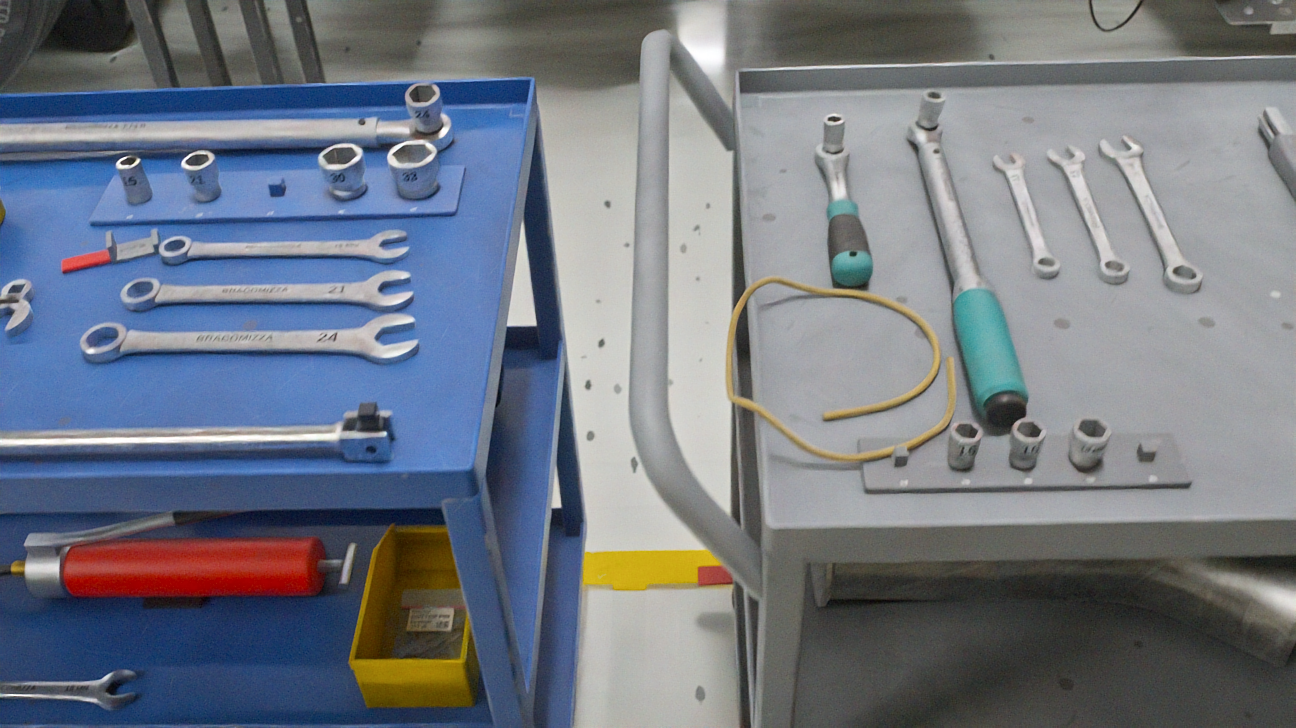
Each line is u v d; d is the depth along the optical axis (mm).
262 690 1172
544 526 1268
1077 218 1105
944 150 1192
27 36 2515
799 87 1271
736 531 844
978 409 920
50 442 925
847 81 1265
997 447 901
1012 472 883
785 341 1002
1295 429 909
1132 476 875
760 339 1005
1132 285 1036
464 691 1132
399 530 1260
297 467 922
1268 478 876
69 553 1229
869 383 963
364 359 1007
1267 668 1145
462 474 875
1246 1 2412
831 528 824
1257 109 1224
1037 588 1145
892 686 1149
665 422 814
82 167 1232
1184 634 1176
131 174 1150
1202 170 1152
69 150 1233
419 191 1152
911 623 1199
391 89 1273
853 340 1000
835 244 1053
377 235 1117
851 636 1191
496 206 1154
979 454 897
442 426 947
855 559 847
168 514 1191
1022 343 989
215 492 893
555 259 1409
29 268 1114
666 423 814
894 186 1152
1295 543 829
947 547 837
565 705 1530
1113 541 830
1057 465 886
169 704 1165
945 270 1060
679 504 813
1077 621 1192
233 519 1329
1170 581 1121
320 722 1111
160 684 1181
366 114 1282
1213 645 1166
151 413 970
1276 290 1024
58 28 3120
